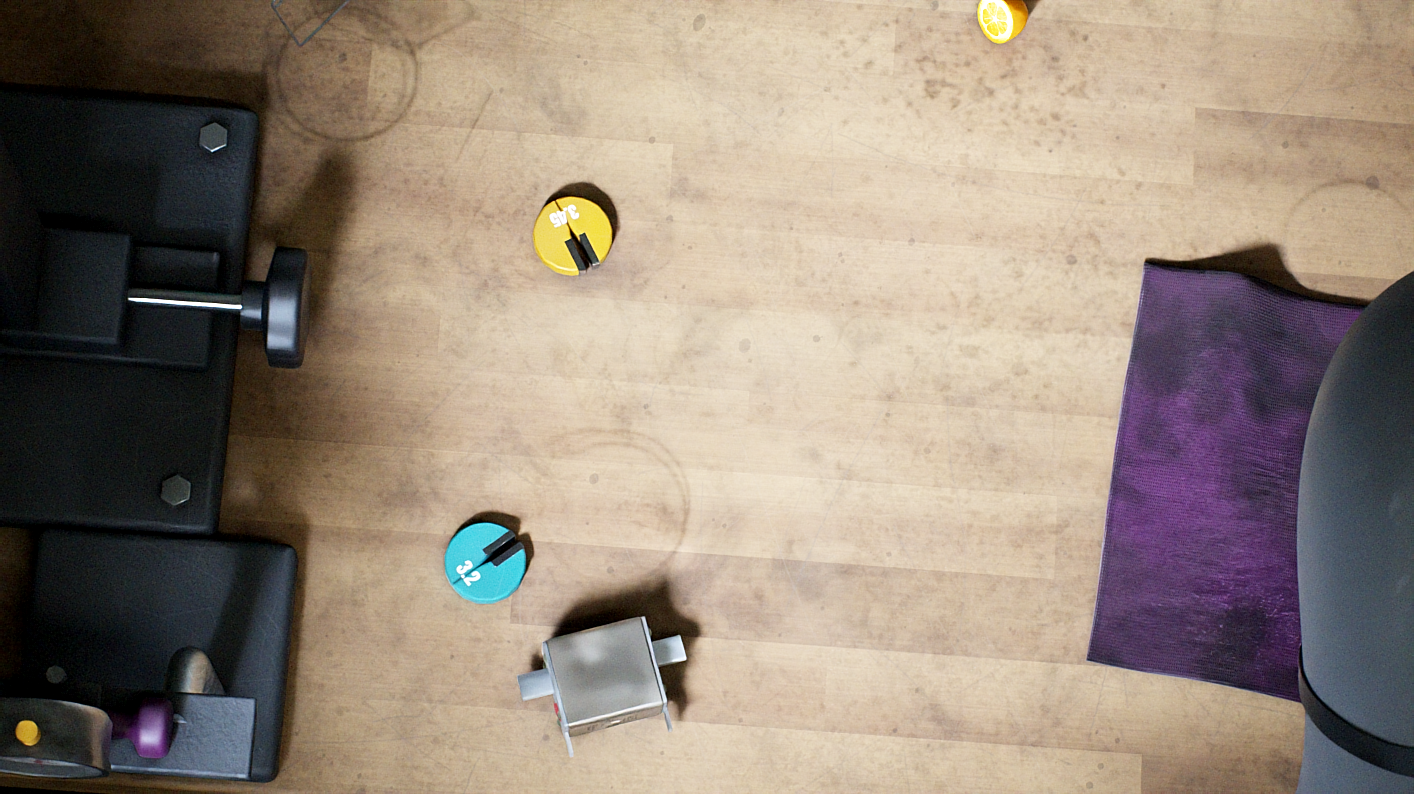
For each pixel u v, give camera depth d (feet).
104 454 5.440
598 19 5.746
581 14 5.747
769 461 5.571
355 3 5.729
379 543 5.502
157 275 5.478
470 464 5.543
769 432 5.583
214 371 5.484
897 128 5.727
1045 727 5.486
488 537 5.484
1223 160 5.744
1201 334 5.633
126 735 4.848
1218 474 5.575
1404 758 4.025
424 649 5.463
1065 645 5.522
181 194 5.555
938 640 5.512
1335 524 3.978
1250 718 5.508
